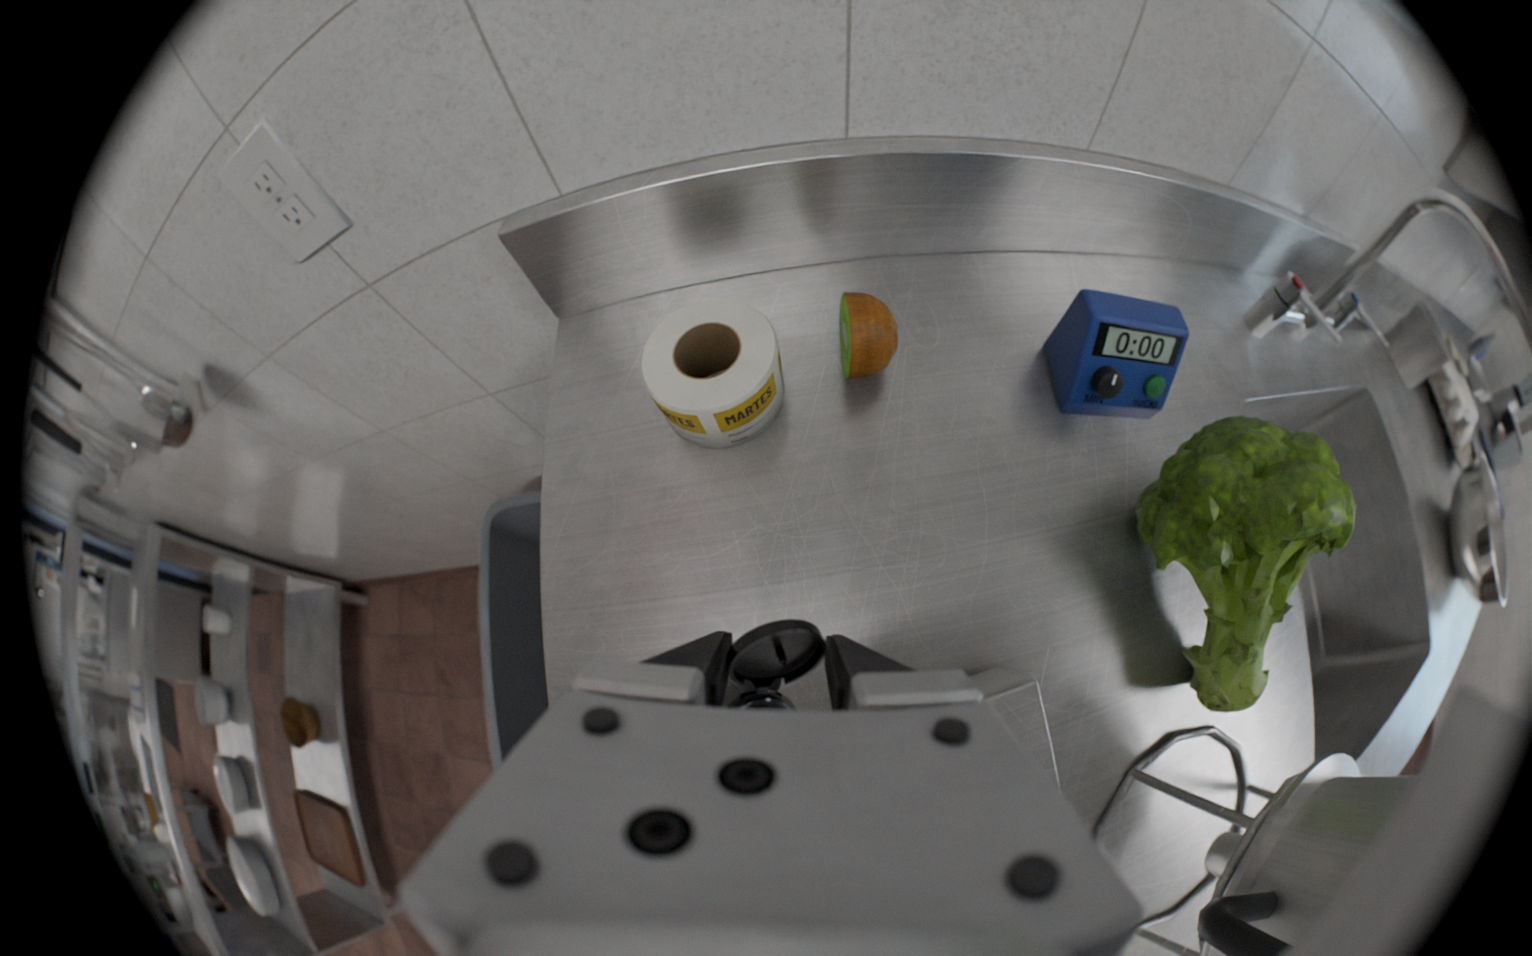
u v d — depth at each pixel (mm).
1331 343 303
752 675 126
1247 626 167
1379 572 280
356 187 167
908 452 279
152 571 298
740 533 268
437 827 913
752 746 60
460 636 1126
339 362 304
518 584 610
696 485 279
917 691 80
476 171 203
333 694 887
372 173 165
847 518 268
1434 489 220
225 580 653
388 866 833
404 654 1107
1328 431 375
